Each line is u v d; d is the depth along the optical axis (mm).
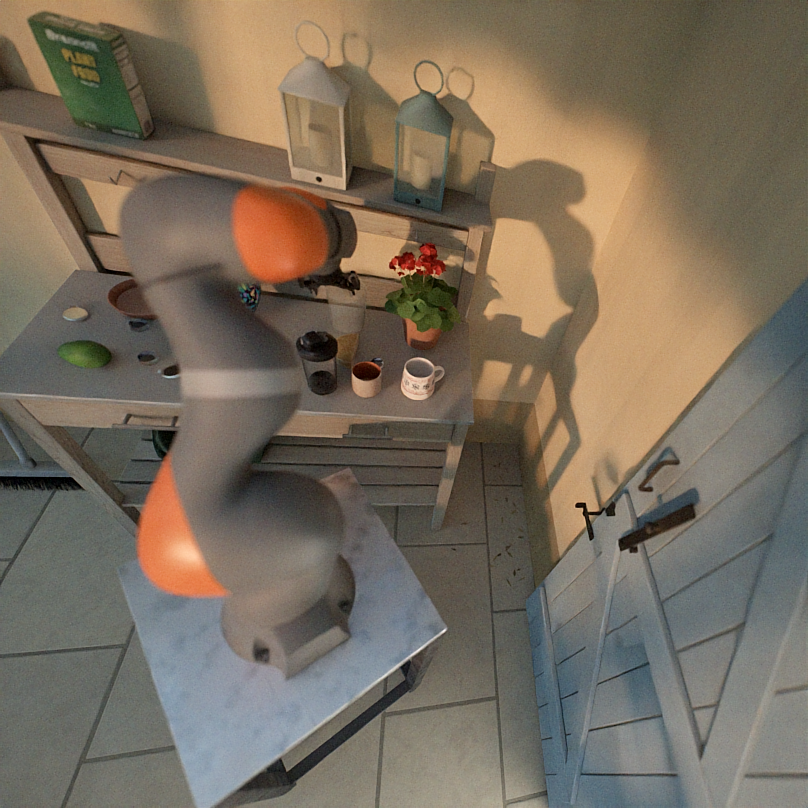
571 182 1326
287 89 924
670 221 1122
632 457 1223
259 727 772
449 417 1332
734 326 876
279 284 1405
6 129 888
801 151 751
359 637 901
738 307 869
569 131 1213
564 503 1690
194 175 533
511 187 1310
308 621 764
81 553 1534
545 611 1605
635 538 1002
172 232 514
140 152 954
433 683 1618
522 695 1682
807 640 617
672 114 1148
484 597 1863
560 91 1134
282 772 1209
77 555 1527
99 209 1183
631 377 1259
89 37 836
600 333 1482
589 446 1504
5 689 1284
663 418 1091
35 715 1271
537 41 1046
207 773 719
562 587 1497
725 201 928
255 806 1294
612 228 1449
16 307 1363
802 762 612
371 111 1105
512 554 2020
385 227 1312
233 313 564
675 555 915
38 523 1549
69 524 1575
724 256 919
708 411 846
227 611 772
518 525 2120
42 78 961
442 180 1114
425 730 1526
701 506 847
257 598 706
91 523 1597
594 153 1270
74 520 1586
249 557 569
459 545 1968
